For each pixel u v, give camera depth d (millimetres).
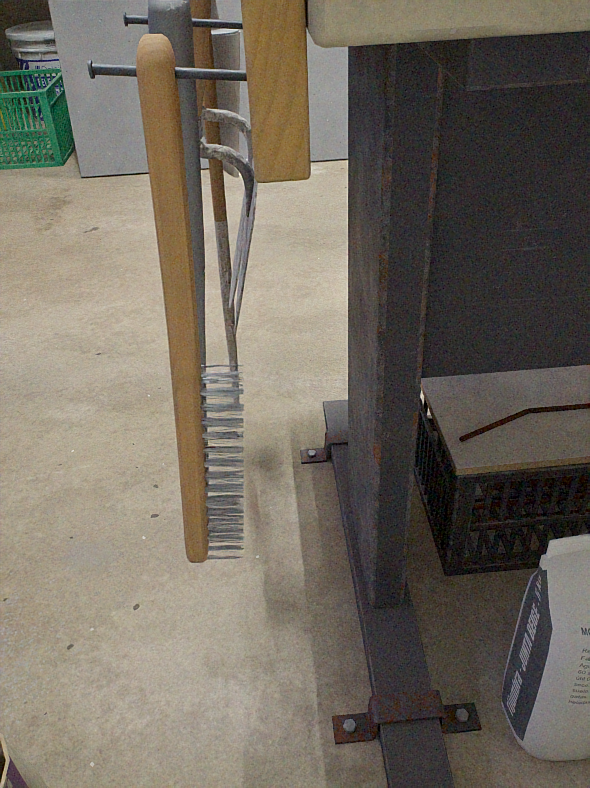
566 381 880
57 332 1383
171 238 299
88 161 2054
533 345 617
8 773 465
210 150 501
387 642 762
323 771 693
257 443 1090
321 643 806
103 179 2064
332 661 787
